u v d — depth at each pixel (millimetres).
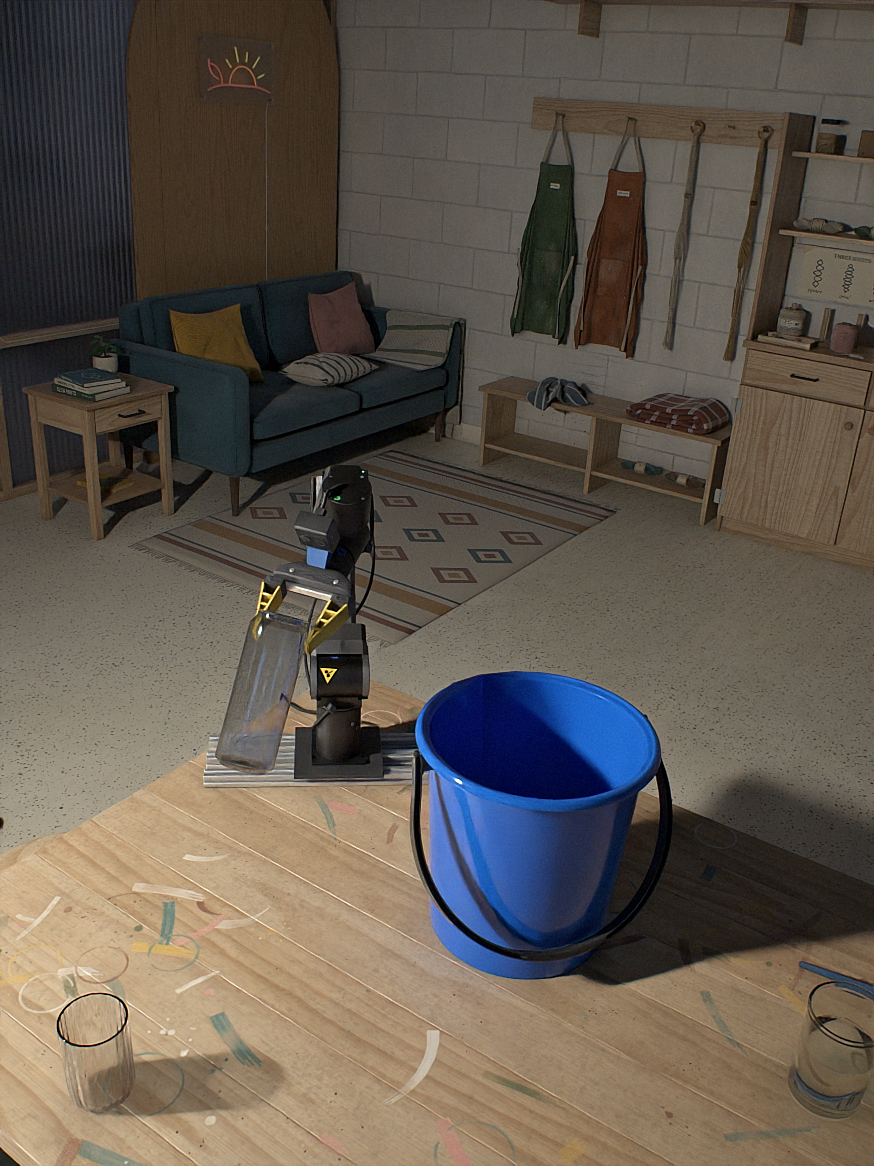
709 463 4576
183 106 4547
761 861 1384
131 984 1127
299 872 1313
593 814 1069
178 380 4268
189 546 4121
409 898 1282
